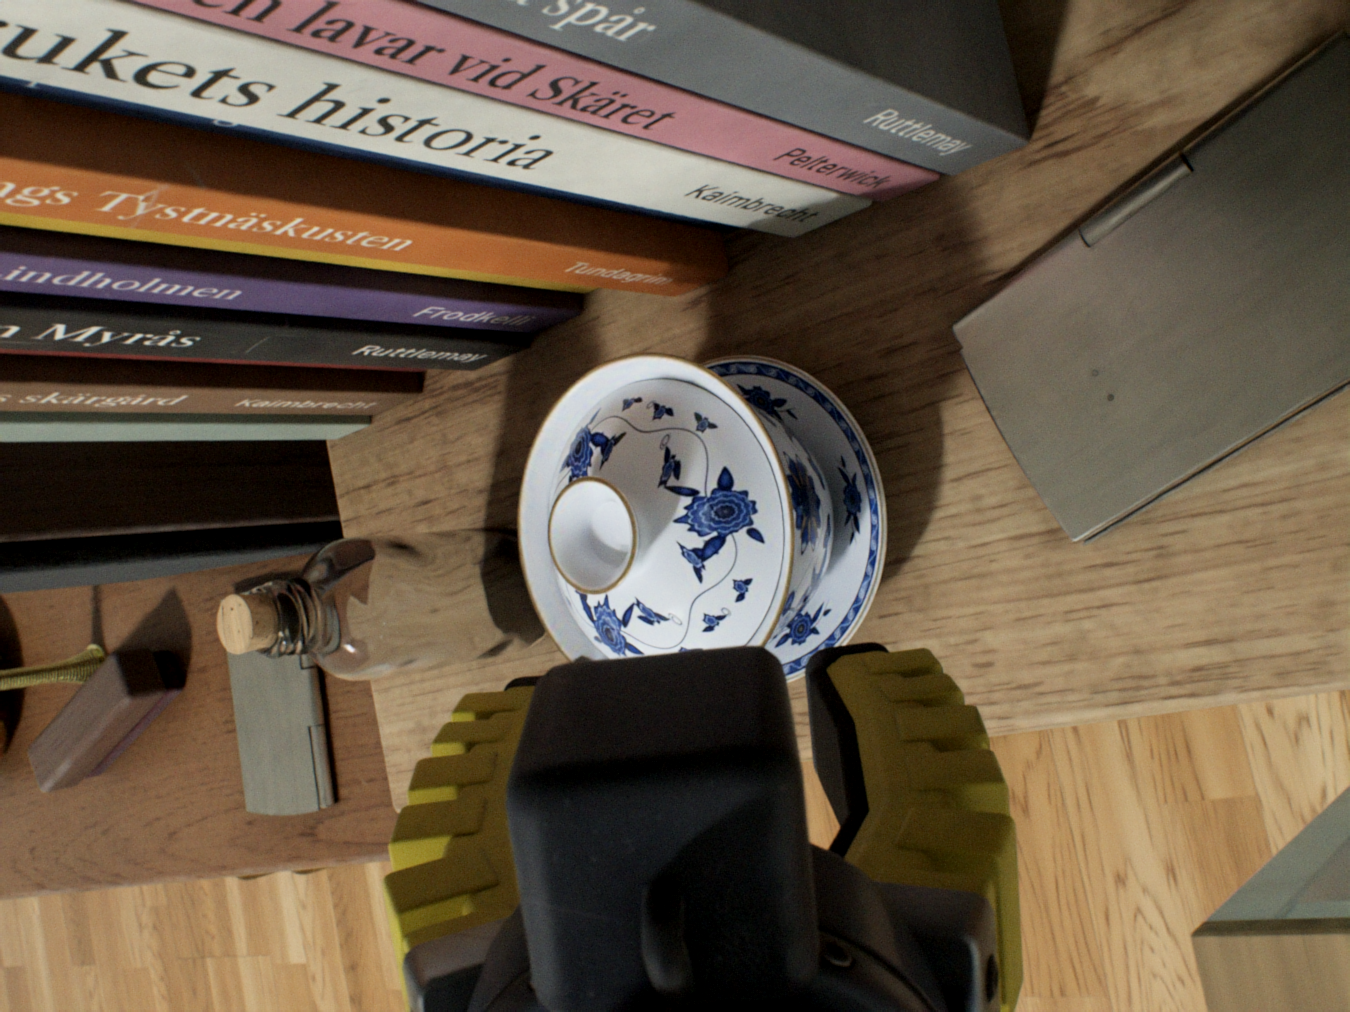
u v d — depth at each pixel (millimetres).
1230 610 289
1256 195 275
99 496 473
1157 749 963
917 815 159
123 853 722
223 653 657
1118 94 299
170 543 500
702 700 112
